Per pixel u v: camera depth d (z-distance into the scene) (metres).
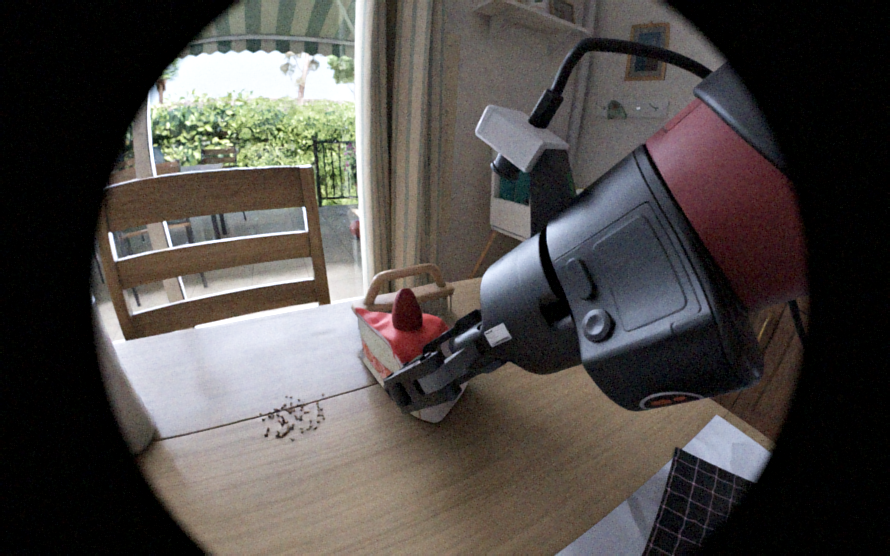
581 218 0.125
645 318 0.098
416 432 0.242
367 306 0.337
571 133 1.904
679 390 0.098
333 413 0.253
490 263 2.073
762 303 0.094
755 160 0.074
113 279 0.463
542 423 0.257
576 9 1.590
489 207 1.882
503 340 0.160
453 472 0.213
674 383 0.096
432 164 1.482
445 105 1.487
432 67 1.282
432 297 0.378
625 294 0.107
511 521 0.183
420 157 1.311
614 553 0.163
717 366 0.085
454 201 1.750
